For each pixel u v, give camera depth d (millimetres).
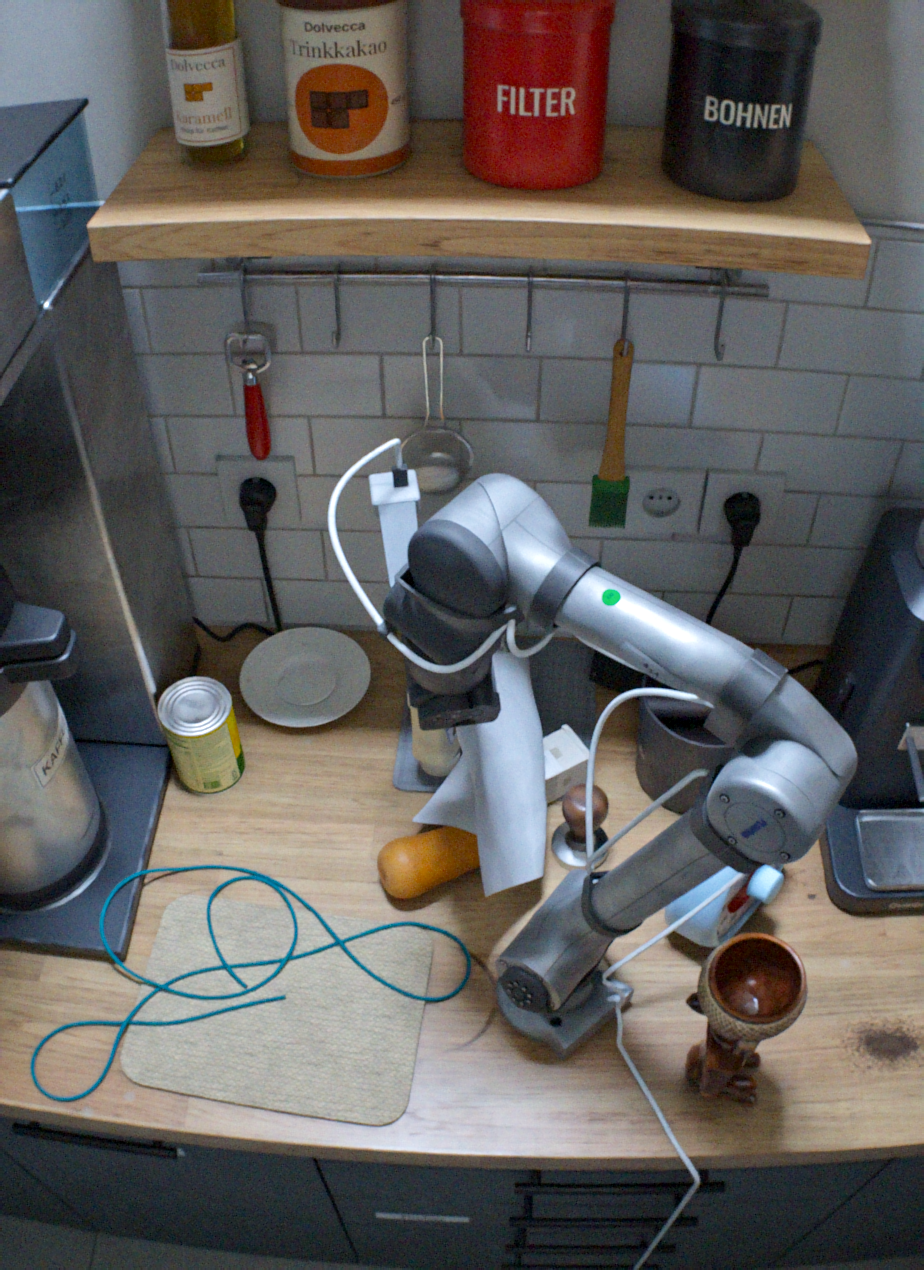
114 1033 946
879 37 797
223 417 1104
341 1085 914
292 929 1026
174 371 1066
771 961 820
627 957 924
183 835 1105
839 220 752
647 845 744
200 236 755
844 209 767
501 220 739
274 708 1206
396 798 1140
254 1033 948
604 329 1013
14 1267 1529
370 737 1197
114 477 953
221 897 1054
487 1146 878
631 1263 1370
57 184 776
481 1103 907
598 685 1247
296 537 1215
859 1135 869
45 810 946
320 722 1188
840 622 1090
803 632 1280
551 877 1072
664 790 1106
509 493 654
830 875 1036
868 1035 938
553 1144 878
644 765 1117
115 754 1150
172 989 971
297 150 787
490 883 947
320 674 1253
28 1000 965
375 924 1031
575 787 1044
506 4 676
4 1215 1594
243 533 1214
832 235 733
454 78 856
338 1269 1566
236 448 1132
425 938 1020
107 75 856
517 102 723
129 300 1009
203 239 757
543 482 1145
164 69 853
